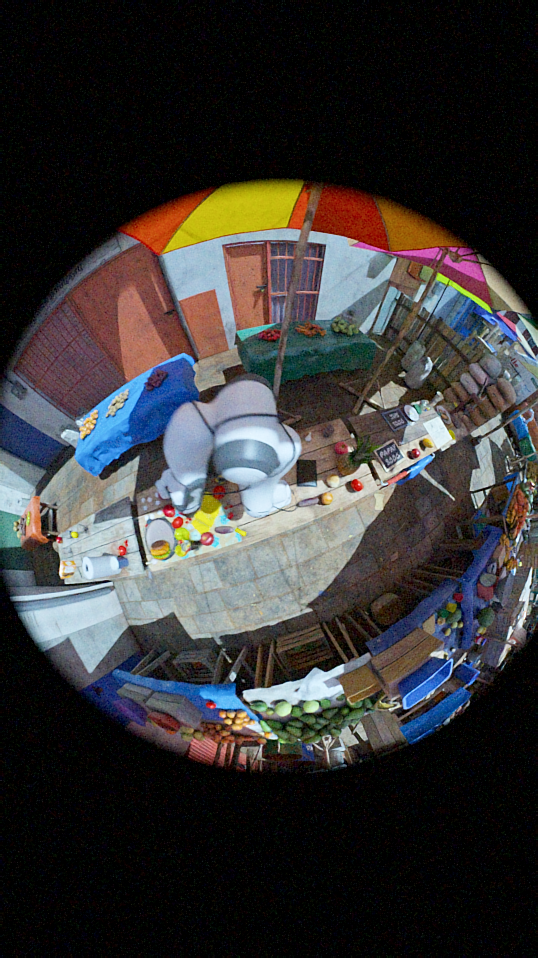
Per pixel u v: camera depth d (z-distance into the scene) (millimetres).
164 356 1941
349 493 928
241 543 844
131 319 1078
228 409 241
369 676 467
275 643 1213
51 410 1036
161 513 873
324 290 1663
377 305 1971
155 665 770
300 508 902
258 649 1101
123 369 1672
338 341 1543
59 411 1207
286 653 1175
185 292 1143
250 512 531
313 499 877
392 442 1014
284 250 973
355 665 588
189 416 240
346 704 442
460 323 1709
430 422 1100
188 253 626
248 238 665
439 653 356
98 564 545
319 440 1020
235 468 226
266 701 484
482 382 922
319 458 986
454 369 1661
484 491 1505
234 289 1394
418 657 403
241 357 1588
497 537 693
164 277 772
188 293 1176
